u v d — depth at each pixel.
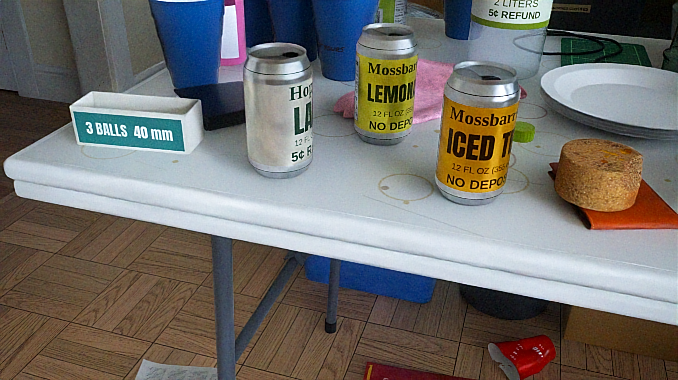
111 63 2.439
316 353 1.444
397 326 1.529
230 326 0.814
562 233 0.542
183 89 0.779
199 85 0.827
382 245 0.552
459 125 0.540
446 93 0.546
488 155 0.546
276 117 0.578
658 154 0.682
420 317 1.559
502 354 1.441
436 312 1.576
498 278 0.537
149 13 2.645
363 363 1.419
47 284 1.650
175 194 0.599
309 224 0.565
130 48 2.558
